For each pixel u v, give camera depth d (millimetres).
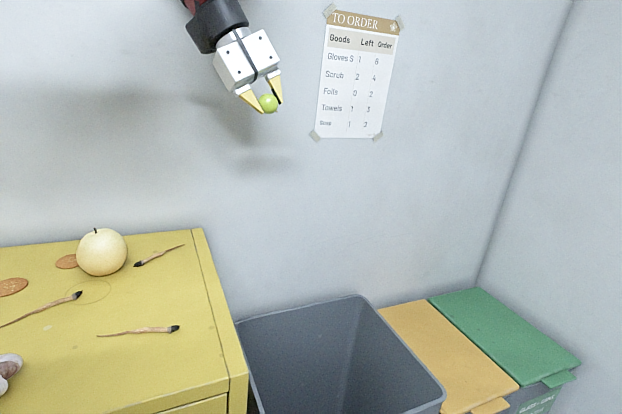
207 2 587
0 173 670
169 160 786
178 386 465
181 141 781
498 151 1233
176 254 749
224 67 612
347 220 1071
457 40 983
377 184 1065
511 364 1066
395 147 1038
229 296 996
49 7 610
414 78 972
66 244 741
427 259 1303
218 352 523
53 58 636
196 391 470
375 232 1140
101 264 632
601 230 1068
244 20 614
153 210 814
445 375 1001
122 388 454
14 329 526
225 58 600
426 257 1296
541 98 1203
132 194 782
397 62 931
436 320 1216
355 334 1212
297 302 1115
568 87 1126
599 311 1090
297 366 1167
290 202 960
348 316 1185
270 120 846
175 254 749
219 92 774
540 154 1217
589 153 1084
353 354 1235
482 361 1065
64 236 757
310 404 1268
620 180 1021
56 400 433
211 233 897
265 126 846
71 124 685
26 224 719
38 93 646
